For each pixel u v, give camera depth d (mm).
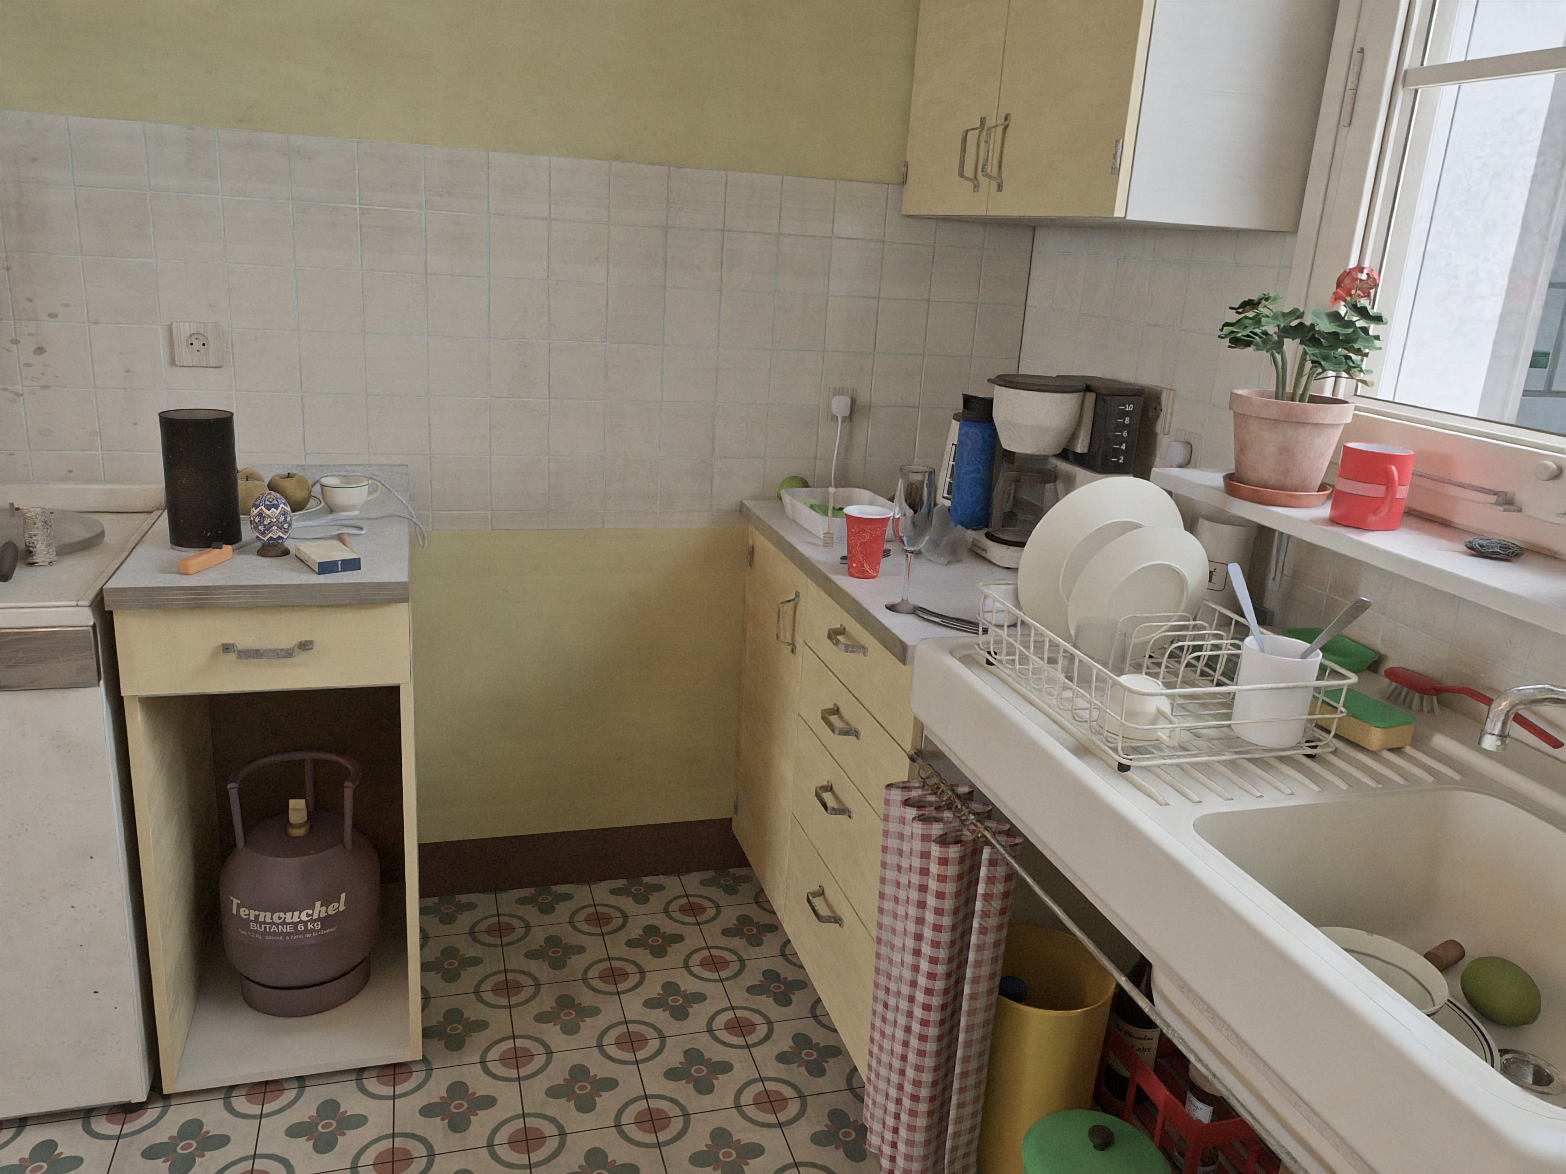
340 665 1745
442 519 2300
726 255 2309
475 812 2496
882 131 2326
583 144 2175
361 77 2042
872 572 1942
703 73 2199
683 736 2584
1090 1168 1469
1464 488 1416
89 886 1732
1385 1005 904
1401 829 1285
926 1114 1603
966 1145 1624
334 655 1738
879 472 2536
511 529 2344
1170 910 1077
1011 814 1446
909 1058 1587
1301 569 1755
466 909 2488
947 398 2532
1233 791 1253
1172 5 1584
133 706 1697
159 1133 1844
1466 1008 1207
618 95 2168
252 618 1690
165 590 1617
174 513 1765
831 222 2349
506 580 2370
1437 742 1409
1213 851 1123
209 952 2208
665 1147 1881
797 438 2460
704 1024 2178
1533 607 1168
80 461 2090
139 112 1964
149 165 1990
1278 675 1281
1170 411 2039
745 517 2427
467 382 2239
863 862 1883
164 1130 1850
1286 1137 1020
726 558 2492
